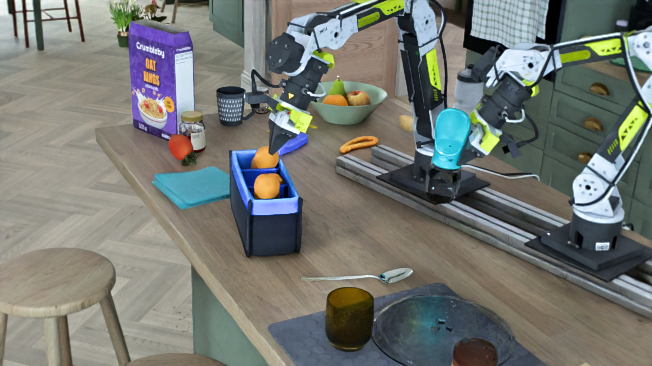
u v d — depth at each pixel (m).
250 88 5.423
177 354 1.800
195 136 2.146
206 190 1.929
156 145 2.208
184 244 1.727
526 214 1.812
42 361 2.844
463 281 1.608
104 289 2.041
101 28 7.257
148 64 2.201
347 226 1.808
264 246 1.641
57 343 2.005
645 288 1.528
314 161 2.146
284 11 5.049
